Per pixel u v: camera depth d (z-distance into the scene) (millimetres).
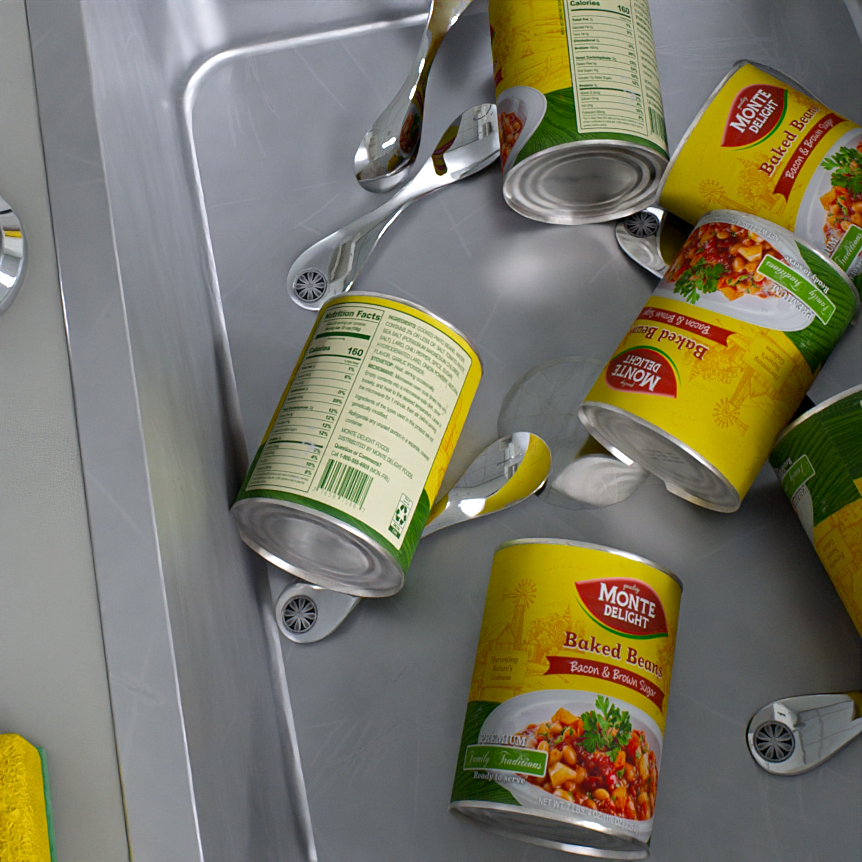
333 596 696
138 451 460
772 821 652
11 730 428
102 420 465
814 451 657
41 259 491
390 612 700
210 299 770
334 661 692
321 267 769
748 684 677
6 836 388
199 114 820
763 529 706
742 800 657
